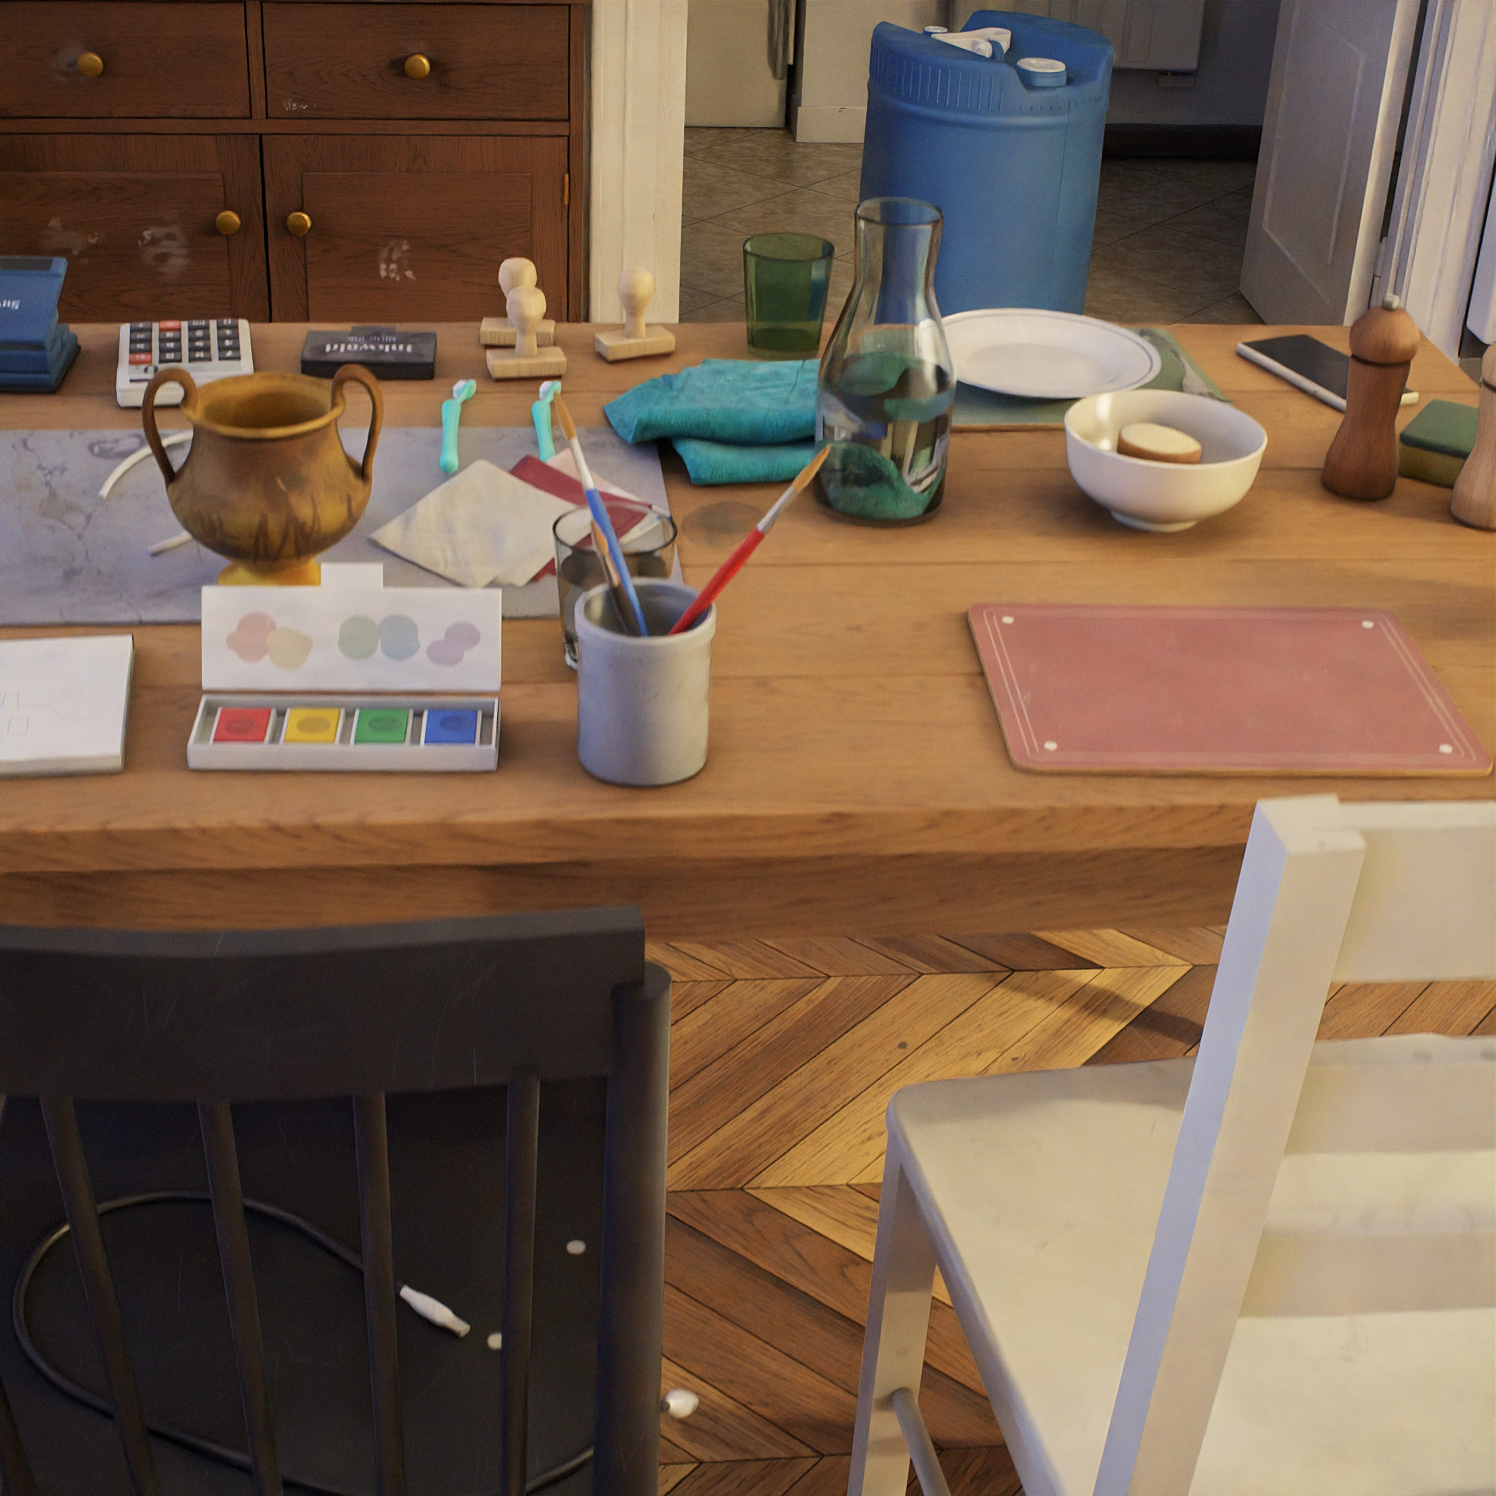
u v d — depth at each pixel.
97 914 1.359
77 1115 1.512
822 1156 2.209
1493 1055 1.028
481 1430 1.292
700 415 1.704
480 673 1.379
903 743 1.384
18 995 0.960
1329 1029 2.416
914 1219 1.584
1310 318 4.035
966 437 1.801
